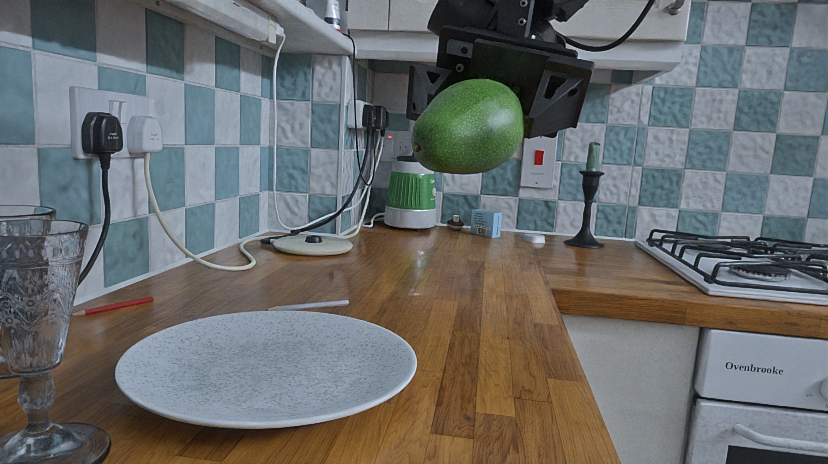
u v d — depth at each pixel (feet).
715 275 3.189
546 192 4.912
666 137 4.709
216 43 3.281
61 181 2.178
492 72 1.382
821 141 4.551
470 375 1.823
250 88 3.782
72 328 2.026
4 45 1.887
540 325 2.382
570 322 3.097
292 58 4.056
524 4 1.412
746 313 2.898
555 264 3.664
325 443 1.369
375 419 1.501
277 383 1.614
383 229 4.663
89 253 2.365
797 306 2.958
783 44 4.482
